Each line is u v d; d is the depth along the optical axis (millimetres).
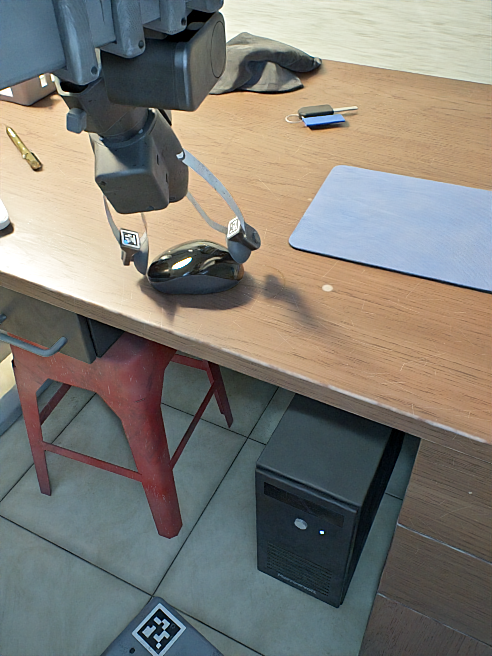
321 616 1110
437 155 808
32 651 1080
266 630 1095
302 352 553
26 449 1389
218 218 713
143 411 1012
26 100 940
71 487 1315
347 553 955
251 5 1067
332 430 967
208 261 597
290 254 660
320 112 882
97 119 377
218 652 923
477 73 970
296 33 1061
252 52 943
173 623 953
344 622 1102
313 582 1076
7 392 1462
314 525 946
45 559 1200
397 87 968
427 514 610
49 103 954
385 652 866
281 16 1055
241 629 1097
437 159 801
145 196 436
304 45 1068
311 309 595
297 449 942
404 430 514
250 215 716
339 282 624
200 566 1182
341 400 527
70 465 1355
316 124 866
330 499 884
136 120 403
